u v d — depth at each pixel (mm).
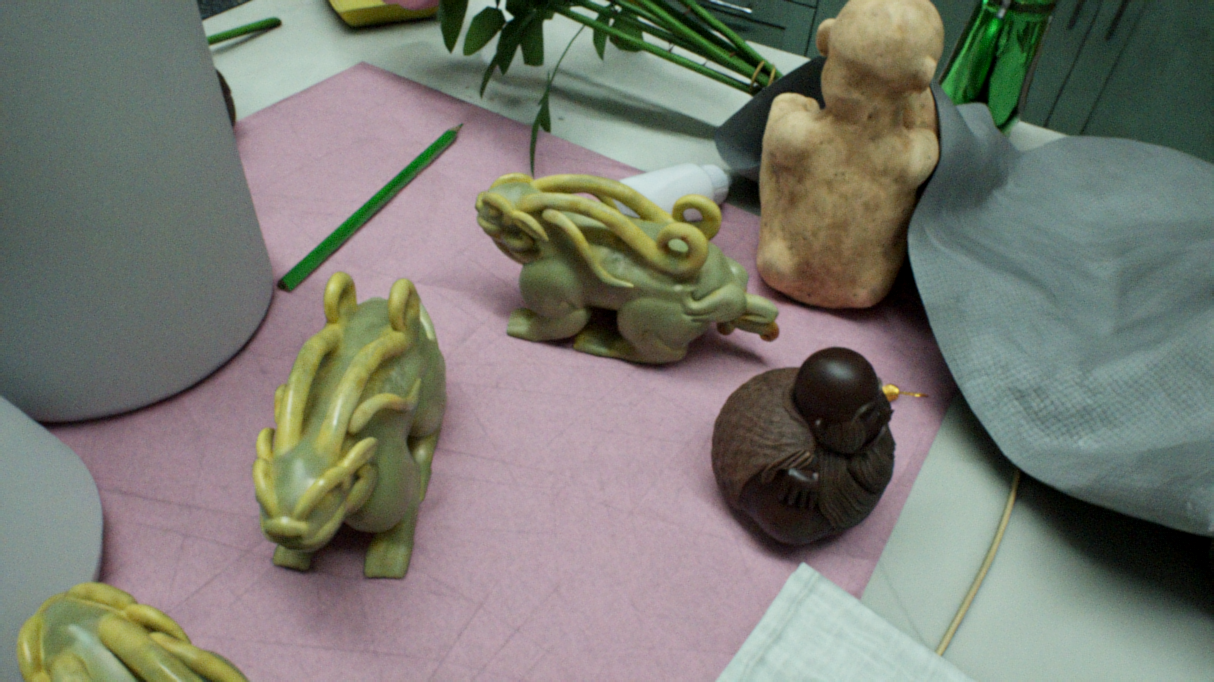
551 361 366
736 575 293
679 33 468
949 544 308
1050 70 1698
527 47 485
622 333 357
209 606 273
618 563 294
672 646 272
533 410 344
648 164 490
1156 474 262
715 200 444
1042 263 386
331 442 242
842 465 279
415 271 405
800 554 301
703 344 379
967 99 495
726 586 290
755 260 427
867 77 326
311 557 284
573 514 308
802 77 444
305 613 273
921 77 322
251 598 276
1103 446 310
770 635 272
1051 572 301
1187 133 1640
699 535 304
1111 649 279
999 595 293
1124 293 367
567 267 346
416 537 297
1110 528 317
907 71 321
